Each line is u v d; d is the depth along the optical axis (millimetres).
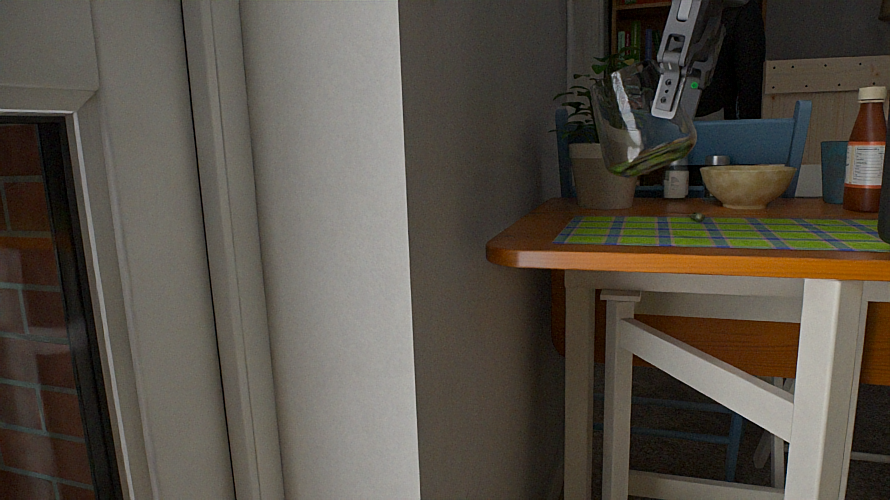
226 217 521
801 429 605
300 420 596
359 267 541
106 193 437
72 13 397
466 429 711
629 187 935
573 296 1002
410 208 524
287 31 519
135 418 470
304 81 523
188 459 515
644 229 737
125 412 463
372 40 496
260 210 563
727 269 579
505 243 681
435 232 587
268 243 567
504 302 880
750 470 1524
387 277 534
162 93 475
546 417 1301
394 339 544
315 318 567
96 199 432
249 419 559
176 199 494
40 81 378
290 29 518
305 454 602
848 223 734
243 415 552
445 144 606
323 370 575
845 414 584
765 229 710
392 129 506
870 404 1853
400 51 492
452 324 647
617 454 977
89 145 425
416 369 549
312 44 514
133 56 446
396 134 506
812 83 1725
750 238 655
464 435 704
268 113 540
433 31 563
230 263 528
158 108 472
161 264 480
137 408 470
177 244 496
